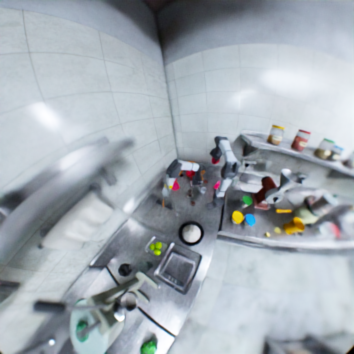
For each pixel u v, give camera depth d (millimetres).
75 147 179
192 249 380
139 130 468
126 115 351
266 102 259
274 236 238
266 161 503
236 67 214
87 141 219
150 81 376
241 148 604
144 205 620
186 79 437
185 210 646
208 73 336
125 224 448
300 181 162
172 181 575
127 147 189
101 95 192
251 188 654
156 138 640
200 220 547
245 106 375
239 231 388
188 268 281
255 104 320
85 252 183
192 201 693
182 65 351
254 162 567
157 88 459
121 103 295
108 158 149
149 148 597
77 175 91
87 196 213
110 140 319
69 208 167
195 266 285
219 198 555
